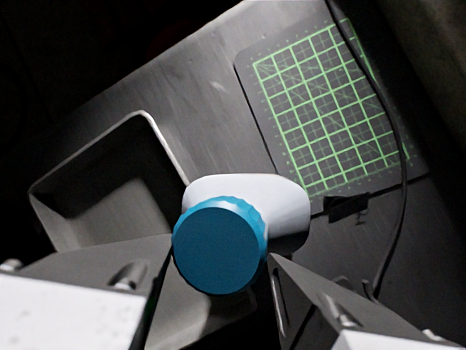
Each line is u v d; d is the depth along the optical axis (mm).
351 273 309
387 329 68
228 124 330
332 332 63
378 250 303
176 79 341
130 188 353
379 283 304
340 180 305
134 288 63
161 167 344
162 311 350
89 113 365
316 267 316
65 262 66
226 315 314
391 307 302
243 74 322
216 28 329
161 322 351
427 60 261
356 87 299
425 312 296
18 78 1391
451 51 234
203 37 332
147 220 350
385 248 301
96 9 812
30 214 388
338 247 311
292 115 313
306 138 311
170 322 348
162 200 345
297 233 149
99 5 810
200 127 337
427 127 290
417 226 295
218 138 333
